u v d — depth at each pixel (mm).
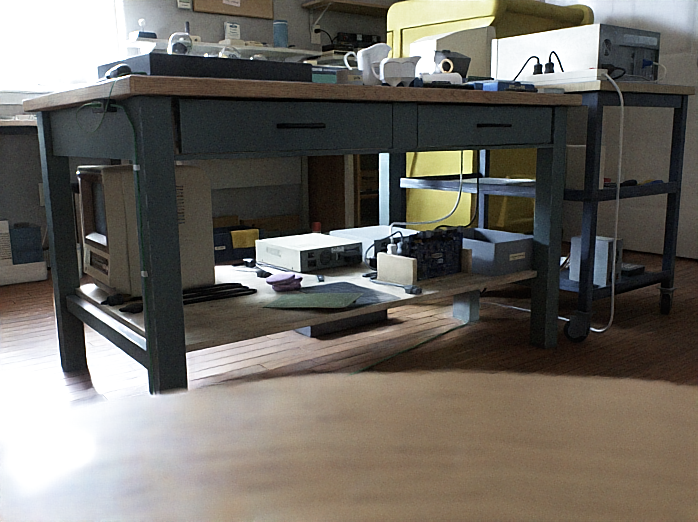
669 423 119
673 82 3324
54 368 1916
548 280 1981
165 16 3615
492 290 2796
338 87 1391
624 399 130
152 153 1202
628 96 2022
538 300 2016
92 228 1841
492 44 2345
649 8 3377
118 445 114
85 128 1517
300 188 4201
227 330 1434
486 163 2936
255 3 3908
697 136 3262
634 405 127
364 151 1494
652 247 3517
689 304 2525
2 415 1593
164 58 1261
